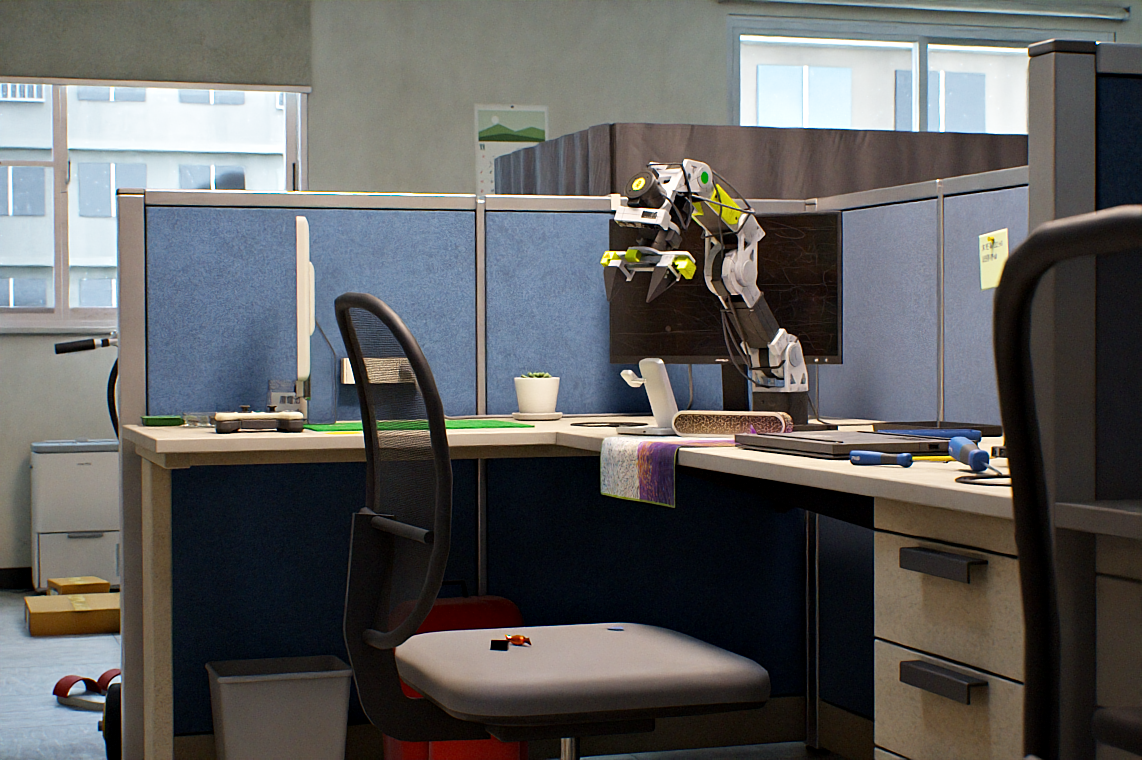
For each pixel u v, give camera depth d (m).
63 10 7.317
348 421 4.024
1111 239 1.003
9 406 7.302
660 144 4.450
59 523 7.023
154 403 3.963
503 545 4.188
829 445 2.706
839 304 3.915
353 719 4.098
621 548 4.268
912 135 4.639
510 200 4.175
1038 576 1.221
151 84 7.412
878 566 2.463
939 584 2.316
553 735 2.818
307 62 7.594
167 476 3.698
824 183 4.567
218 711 3.688
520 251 4.186
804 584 4.401
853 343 4.171
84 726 4.732
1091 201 2.023
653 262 3.288
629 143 4.427
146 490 3.742
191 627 3.994
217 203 3.991
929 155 4.649
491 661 2.789
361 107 7.676
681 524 4.309
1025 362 1.186
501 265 4.174
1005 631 2.176
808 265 3.942
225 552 4.011
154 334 3.960
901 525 2.404
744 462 2.768
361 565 2.814
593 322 4.239
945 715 2.306
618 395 4.259
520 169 5.058
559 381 4.218
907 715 2.395
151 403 3.961
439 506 2.625
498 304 4.174
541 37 7.890
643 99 8.025
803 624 4.401
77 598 6.486
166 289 3.965
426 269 4.126
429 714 2.848
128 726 3.958
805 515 4.402
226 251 4.000
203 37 7.473
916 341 3.908
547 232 4.204
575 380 4.229
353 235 4.078
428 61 7.753
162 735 3.704
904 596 2.399
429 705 2.848
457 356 4.149
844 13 8.286
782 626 4.386
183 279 3.975
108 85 7.365
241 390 4.015
